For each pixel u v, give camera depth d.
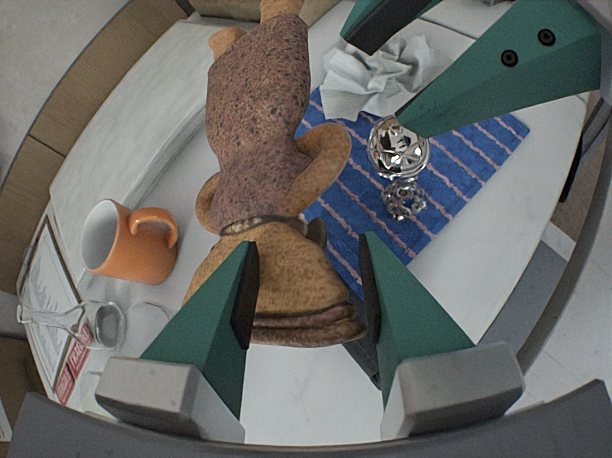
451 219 0.257
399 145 0.165
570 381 0.155
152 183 0.388
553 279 0.584
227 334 0.068
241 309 0.075
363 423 0.231
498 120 0.259
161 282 0.337
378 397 0.235
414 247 0.258
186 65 0.414
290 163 0.105
